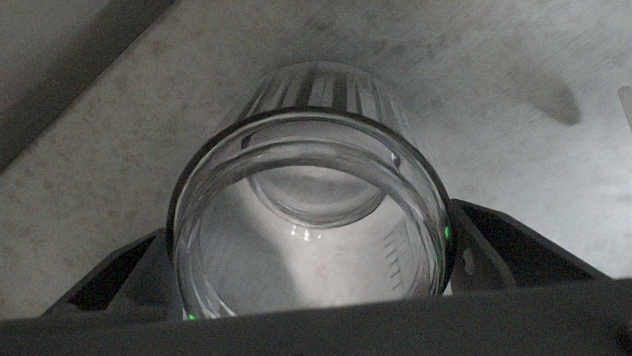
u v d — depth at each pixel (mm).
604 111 185
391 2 176
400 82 186
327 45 183
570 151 191
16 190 210
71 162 204
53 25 180
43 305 230
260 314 66
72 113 197
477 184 198
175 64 188
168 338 65
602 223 200
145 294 112
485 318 63
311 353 59
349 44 182
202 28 183
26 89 226
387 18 178
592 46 178
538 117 187
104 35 253
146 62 189
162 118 196
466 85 185
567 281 111
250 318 66
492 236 125
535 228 203
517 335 61
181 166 202
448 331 62
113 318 72
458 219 121
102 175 206
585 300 63
